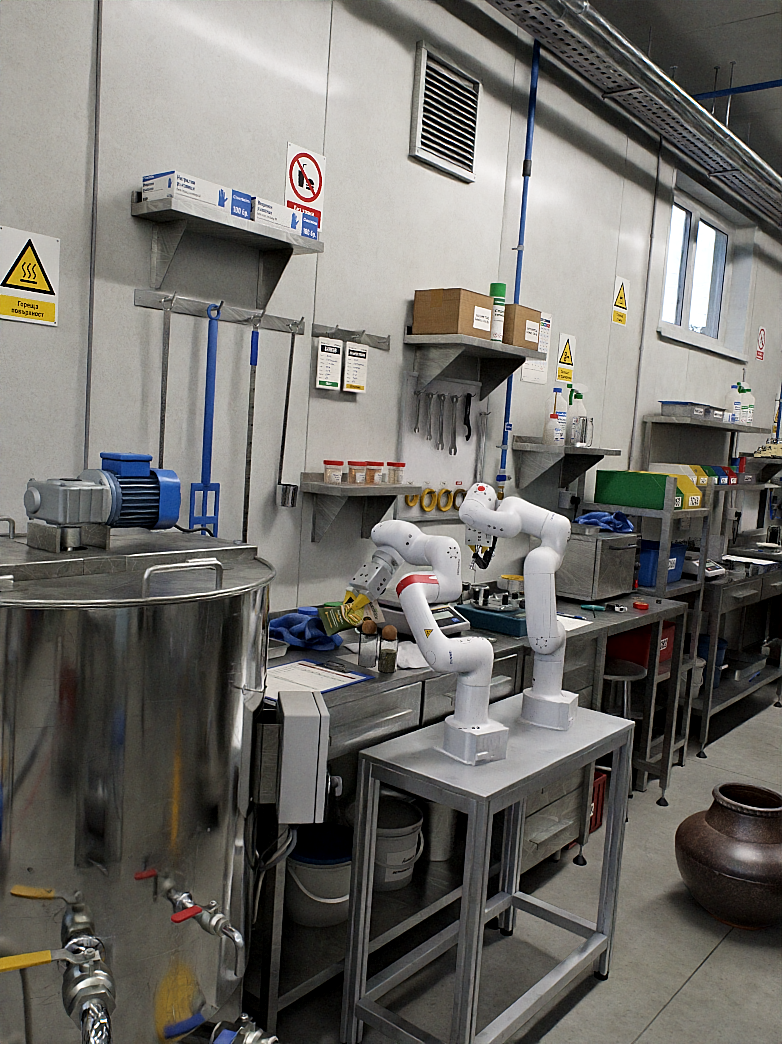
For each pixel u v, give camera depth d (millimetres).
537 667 2450
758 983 2626
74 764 1385
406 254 3049
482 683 2144
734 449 5838
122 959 1459
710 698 4502
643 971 2646
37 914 1394
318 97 2653
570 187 3840
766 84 3773
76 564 1587
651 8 3504
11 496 2060
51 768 1374
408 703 2318
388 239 2968
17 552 1613
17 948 1393
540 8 3081
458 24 3122
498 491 3675
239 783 1630
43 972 1407
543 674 2438
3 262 1979
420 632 2130
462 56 3160
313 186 2675
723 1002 2523
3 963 1289
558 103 3687
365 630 2346
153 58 2213
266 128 2514
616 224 4205
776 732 5028
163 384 2303
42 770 1371
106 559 1634
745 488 5289
